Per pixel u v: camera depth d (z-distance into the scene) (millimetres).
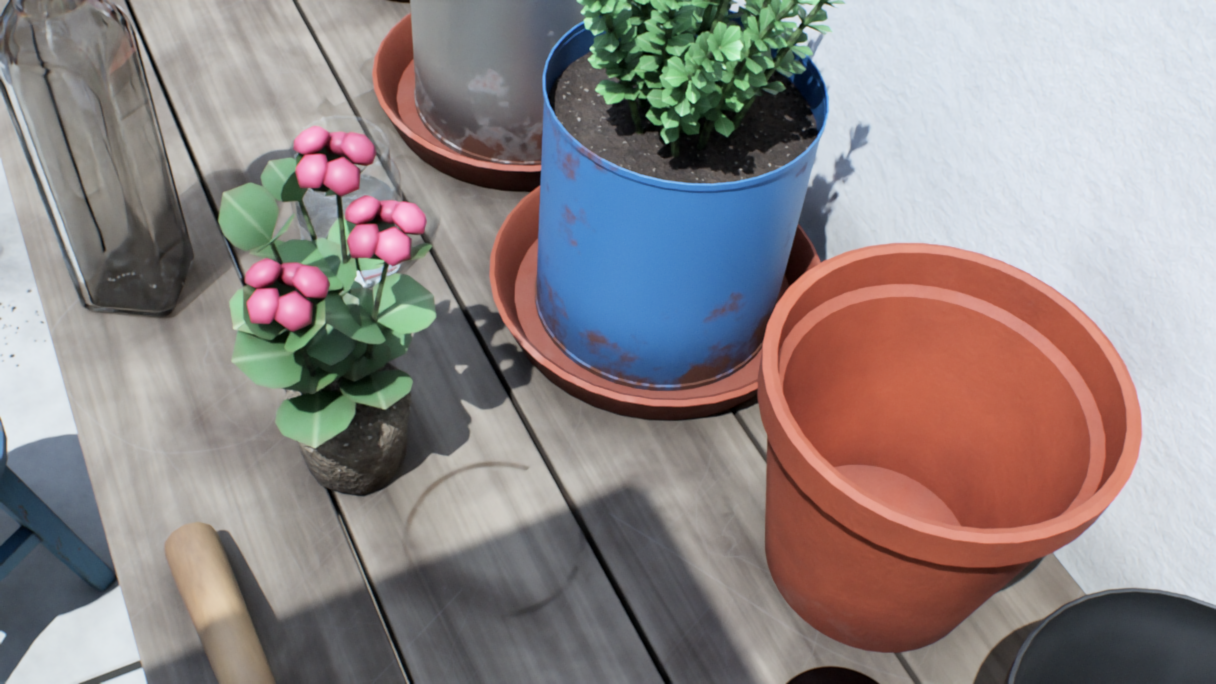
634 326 715
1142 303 620
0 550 1334
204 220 830
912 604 598
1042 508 620
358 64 947
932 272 640
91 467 701
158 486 696
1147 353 627
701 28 625
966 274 637
